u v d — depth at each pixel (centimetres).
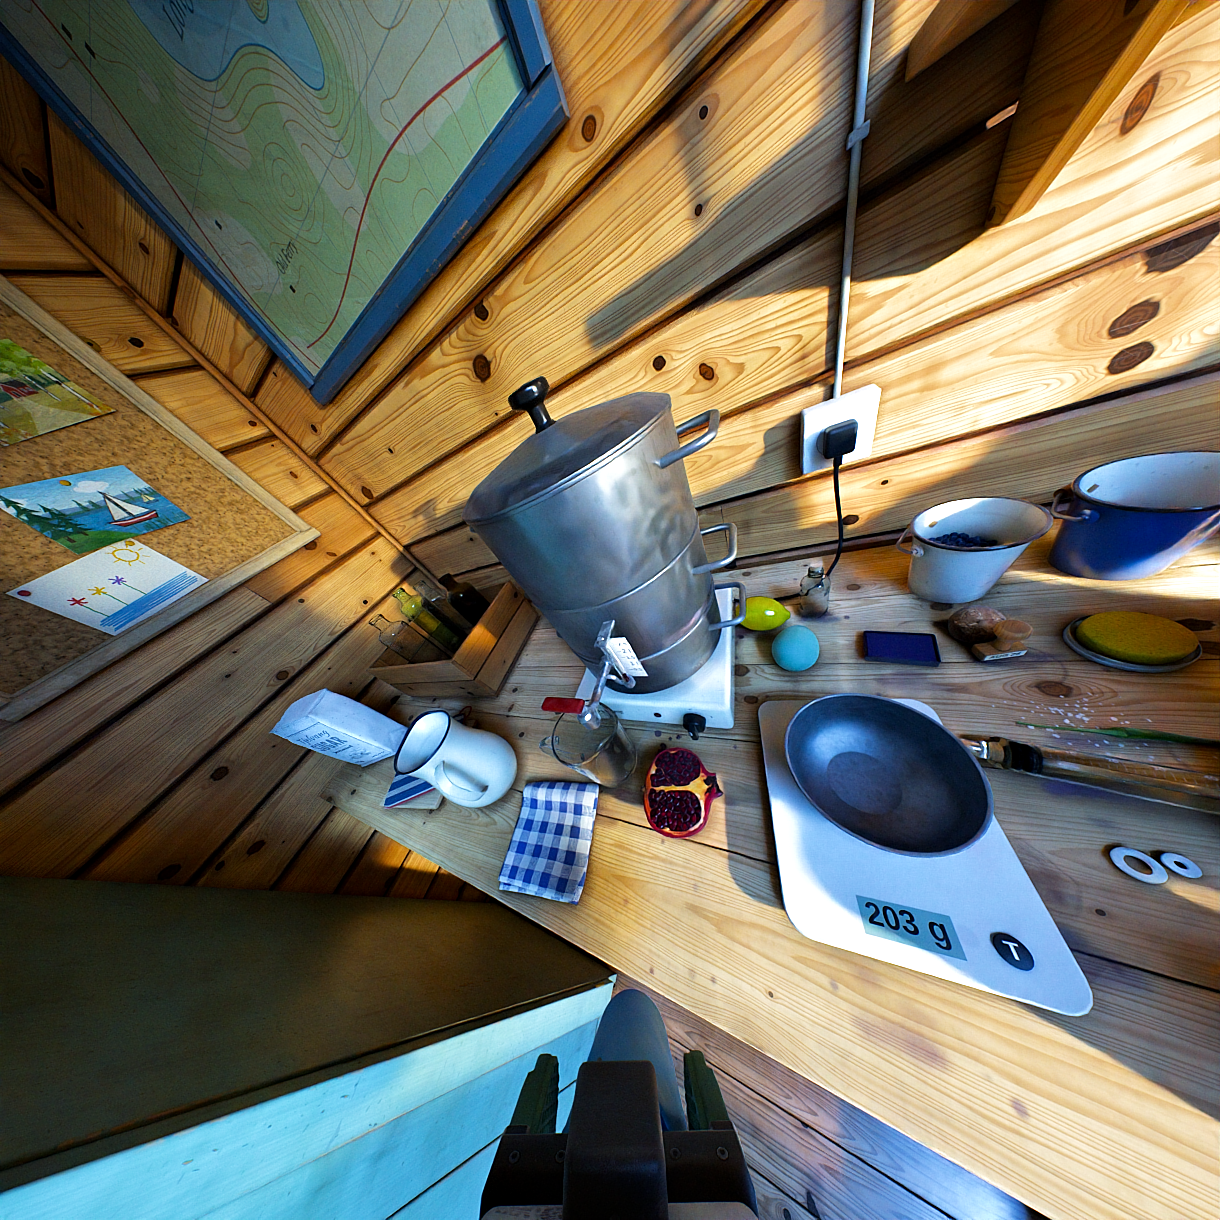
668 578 29.0
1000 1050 19.5
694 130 28.4
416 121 31.8
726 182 30.1
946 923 22.5
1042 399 35.2
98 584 49.5
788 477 48.7
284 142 35.5
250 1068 28.9
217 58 32.2
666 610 31.0
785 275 33.4
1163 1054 17.6
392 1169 35.0
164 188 41.7
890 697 35.6
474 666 62.9
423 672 65.6
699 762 35.3
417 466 67.4
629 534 24.6
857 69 24.3
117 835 50.5
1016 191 24.5
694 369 41.7
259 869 62.8
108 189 44.2
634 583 27.6
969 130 25.9
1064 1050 18.7
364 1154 33.0
